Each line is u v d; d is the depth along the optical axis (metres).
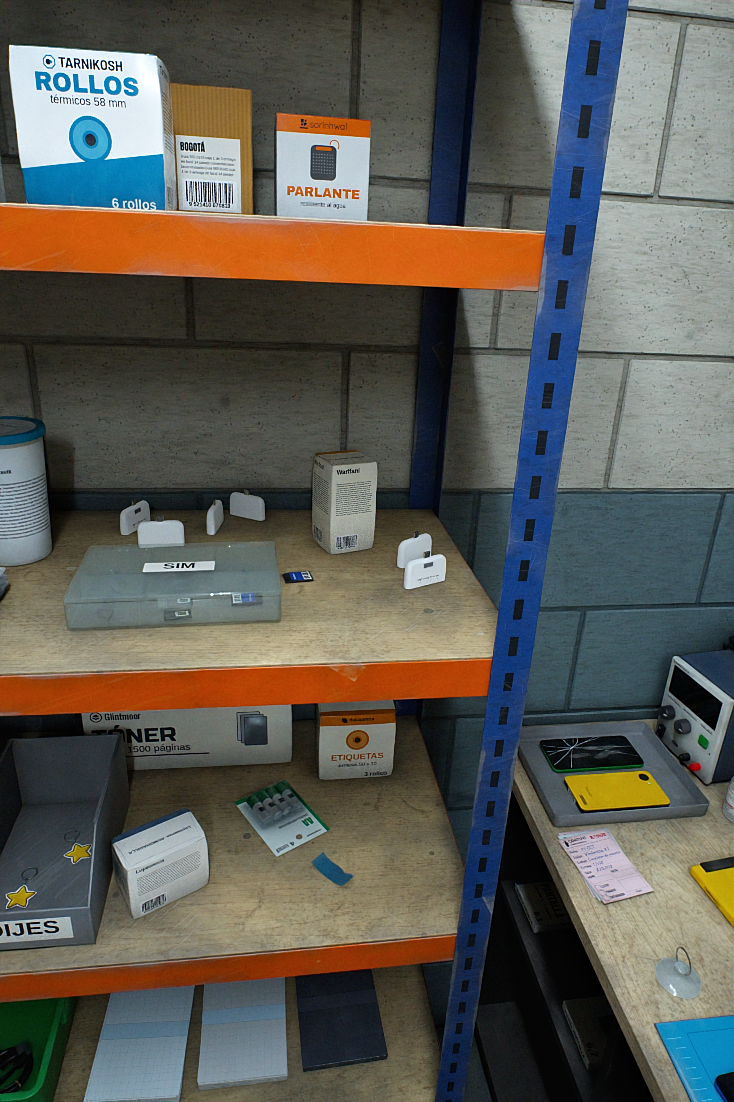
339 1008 1.052
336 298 0.907
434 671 0.645
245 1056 0.979
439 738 1.201
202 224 0.479
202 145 0.672
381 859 0.879
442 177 0.863
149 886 0.777
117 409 0.921
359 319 0.921
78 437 0.928
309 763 1.039
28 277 0.848
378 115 0.834
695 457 1.066
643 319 0.973
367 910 0.809
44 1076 0.862
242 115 0.668
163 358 0.905
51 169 0.534
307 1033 1.016
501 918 1.363
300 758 1.048
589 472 1.050
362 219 0.740
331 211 0.732
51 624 0.667
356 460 0.836
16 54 0.504
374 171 0.856
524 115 0.855
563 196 0.502
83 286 0.861
